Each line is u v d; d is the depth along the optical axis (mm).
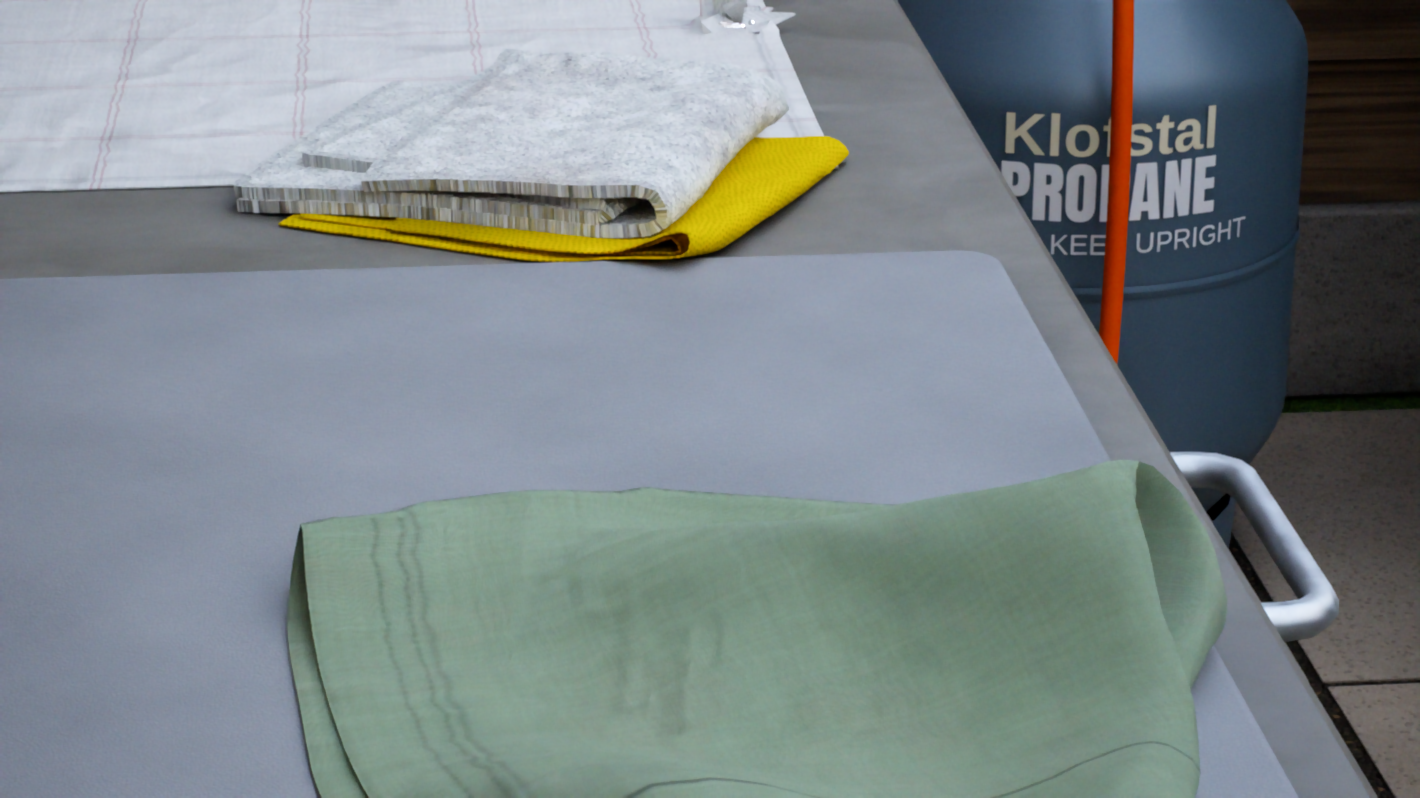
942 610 698
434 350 903
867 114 1132
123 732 689
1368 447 2440
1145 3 2029
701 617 711
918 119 1126
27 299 941
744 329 919
